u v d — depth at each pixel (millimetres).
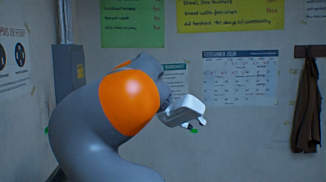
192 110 937
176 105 978
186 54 2402
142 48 2384
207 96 2455
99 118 518
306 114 2344
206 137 2505
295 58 2437
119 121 521
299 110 2373
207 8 2353
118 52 2382
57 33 1829
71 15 1982
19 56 1286
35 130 1439
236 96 2463
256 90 2462
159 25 2362
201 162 2534
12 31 1228
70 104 543
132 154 2503
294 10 2383
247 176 2565
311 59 2356
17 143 1244
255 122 2501
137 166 503
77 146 519
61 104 564
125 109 519
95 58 2382
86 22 2341
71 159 515
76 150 517
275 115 2498
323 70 2459
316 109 2348
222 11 2360
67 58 1720
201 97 2456
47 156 1591
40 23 1549
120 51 2381
